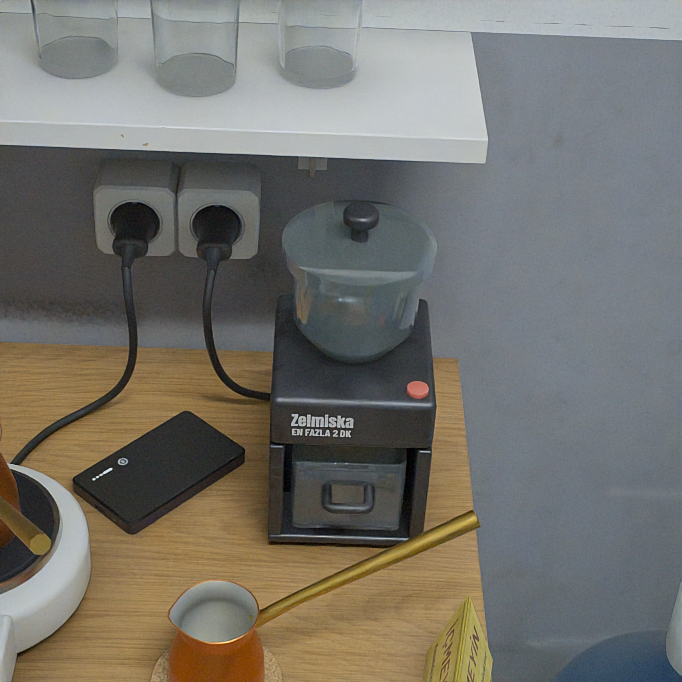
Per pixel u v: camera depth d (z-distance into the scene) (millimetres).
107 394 1235
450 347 1332
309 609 1083
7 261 1274
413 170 1218
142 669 1031
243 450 1201
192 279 1286
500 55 1154
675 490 1440
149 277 1285
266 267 1278
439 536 971
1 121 999
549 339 1326
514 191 1231
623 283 1288
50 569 1028
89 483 1161
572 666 1601
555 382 1357
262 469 1202
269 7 1130
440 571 1119
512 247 1265
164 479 1169
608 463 1418
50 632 1033
